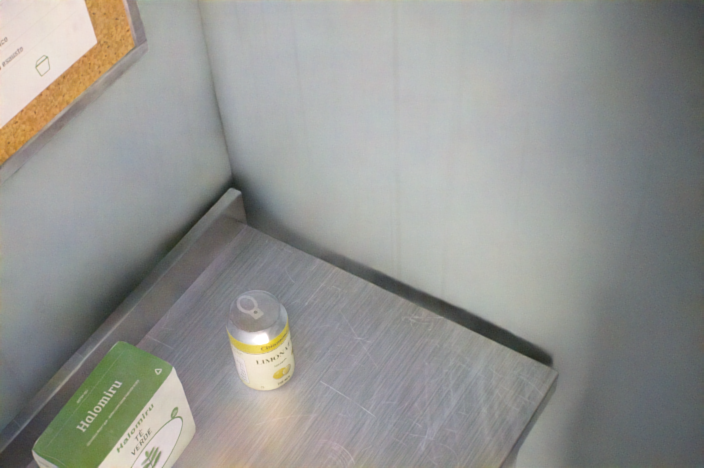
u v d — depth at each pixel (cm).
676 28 73.2
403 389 110.0
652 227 89.4
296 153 114.9
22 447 106.4
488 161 96.5
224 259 124.2
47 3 84.4
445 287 116.0
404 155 103.5
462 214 104.7
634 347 102.9
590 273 99.0
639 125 82.0
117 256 112.5
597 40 78.5
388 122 101.3
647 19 74.3
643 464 117.0
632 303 98.3
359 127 104.7
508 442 104.6
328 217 120.3
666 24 73.5
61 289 106.4
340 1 93.0
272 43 103.3
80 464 93.4
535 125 89.4
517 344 115.4
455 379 110.1
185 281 120.4
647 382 105.6
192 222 122.7
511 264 105.6
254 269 122.7
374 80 98.1
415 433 106.5
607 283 98.5
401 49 92.7
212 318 118.7
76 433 95.6
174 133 111.7
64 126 92.5
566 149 89.1
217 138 119.5
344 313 117.2
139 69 101.9
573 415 118.7
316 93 104.9
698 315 93.7
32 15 83.5
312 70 102.6
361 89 100.2
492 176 97.7
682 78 76.1
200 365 114.8
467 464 103.6
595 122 84.8
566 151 89.3
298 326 116.7
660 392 105.5
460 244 108.5
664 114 79.6
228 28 105.9
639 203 88.3
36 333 106.0
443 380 110.2
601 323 103.4
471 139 95.8
